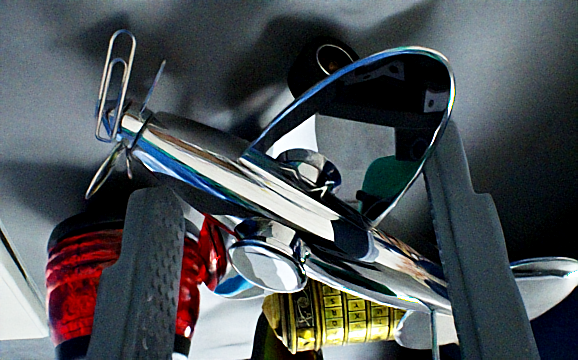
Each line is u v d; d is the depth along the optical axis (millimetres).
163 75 182
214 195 163
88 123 200
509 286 120
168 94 191
